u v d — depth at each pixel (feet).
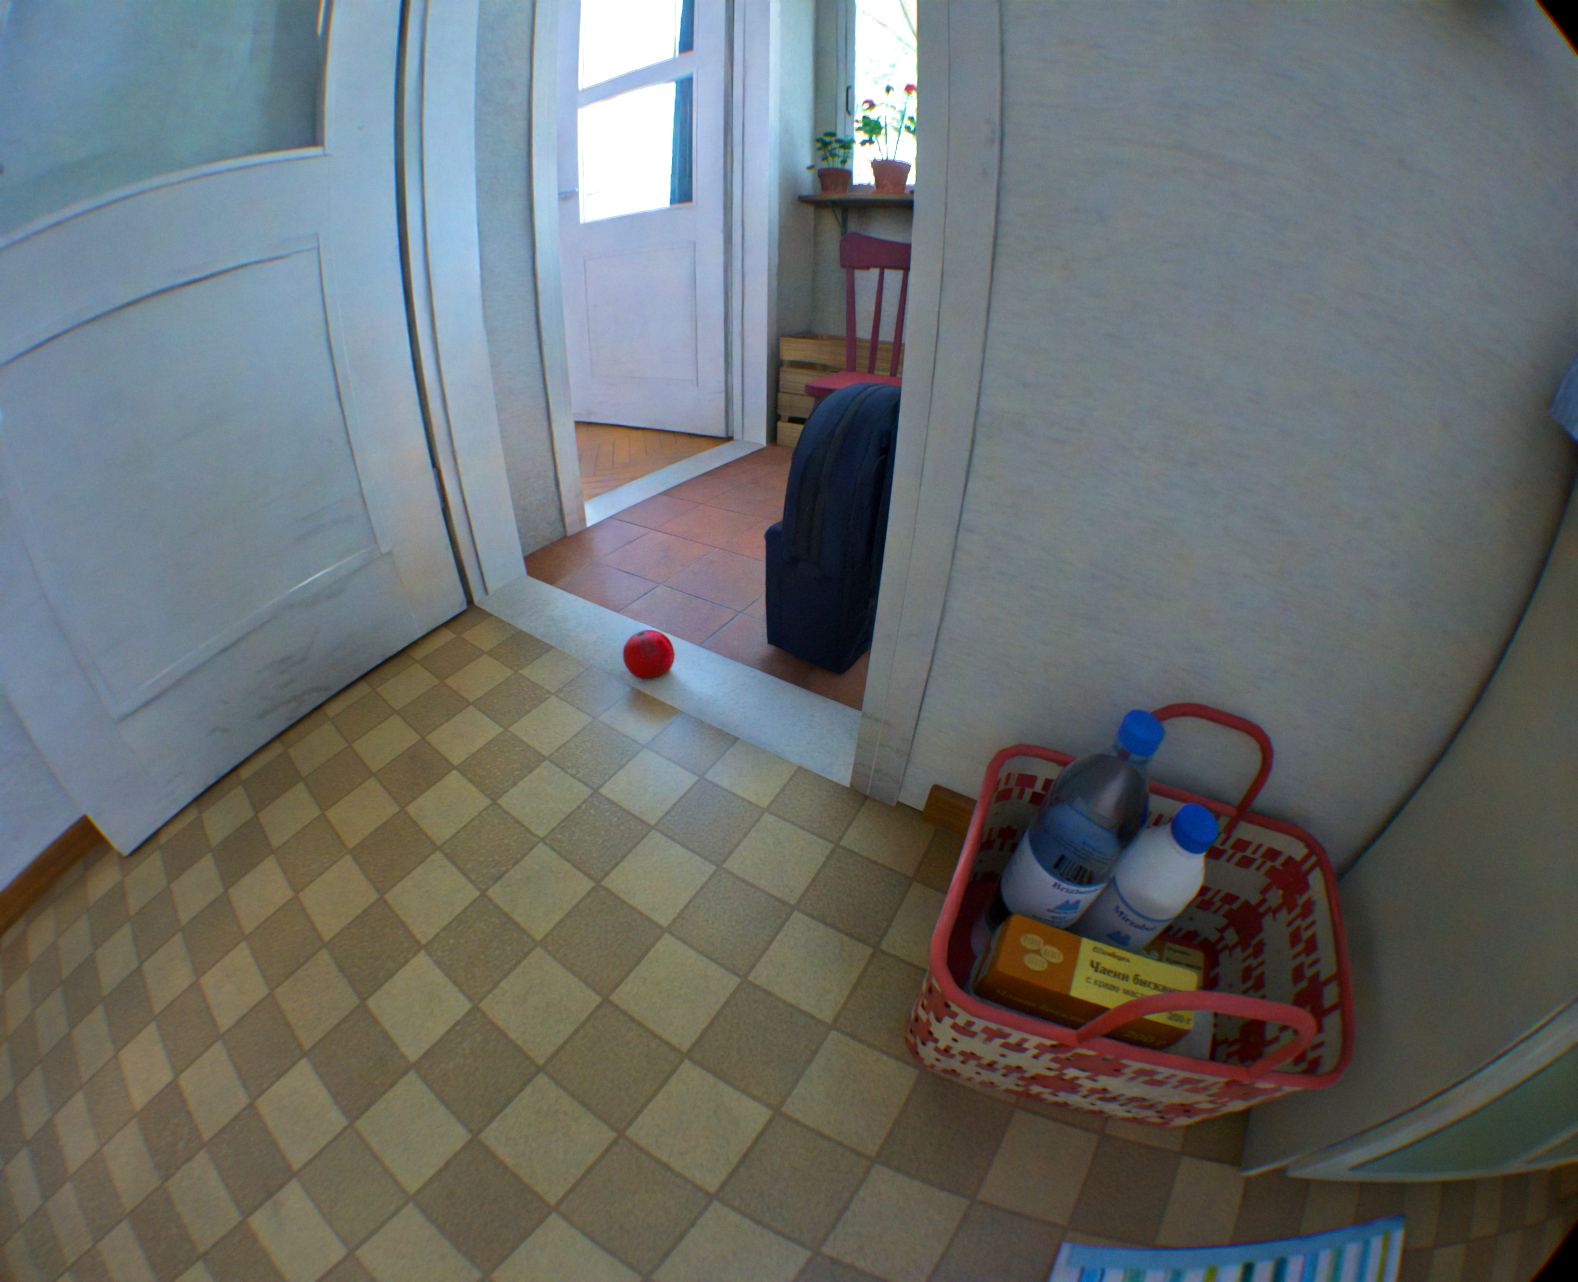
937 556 1.614
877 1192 1.038
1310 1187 0.597
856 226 5.536
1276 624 1.124
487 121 2.325
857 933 1.775
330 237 1.753
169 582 1.635
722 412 6.549
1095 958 1.144
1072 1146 1.059
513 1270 0.757
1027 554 1.490
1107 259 0.981
